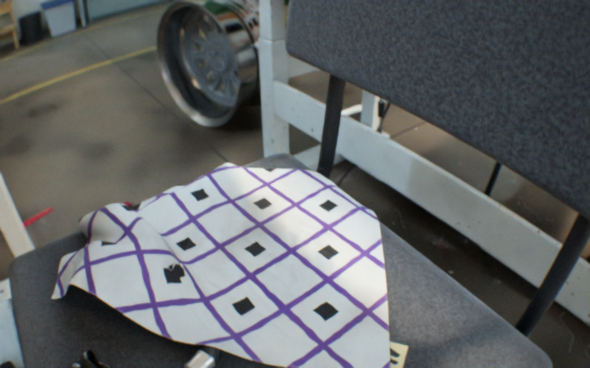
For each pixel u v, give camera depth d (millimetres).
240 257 370
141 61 2221
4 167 1357
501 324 297
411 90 314
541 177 237
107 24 3184
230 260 367
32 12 3245
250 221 410
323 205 428
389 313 316
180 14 1427
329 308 322
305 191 447
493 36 241
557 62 206
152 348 291
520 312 809
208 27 1466
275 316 317
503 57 239
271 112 1058
